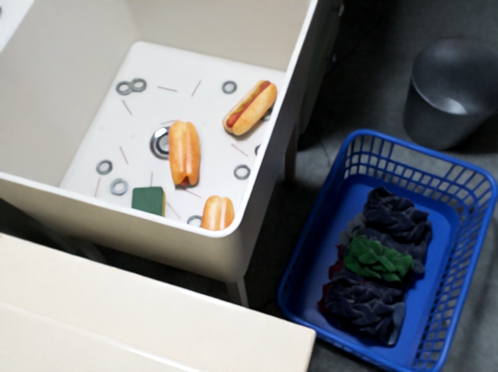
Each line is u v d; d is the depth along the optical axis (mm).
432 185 1597
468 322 1416
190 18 1090
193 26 1108
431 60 1585
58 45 953
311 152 1680
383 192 1452
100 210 718
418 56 1512
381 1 1930
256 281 1508
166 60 1184
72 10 969
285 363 533
